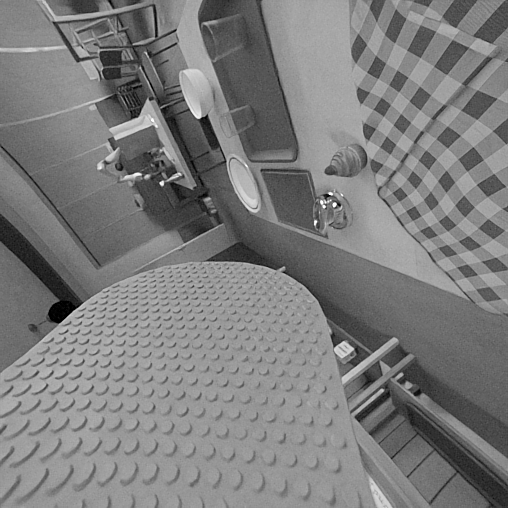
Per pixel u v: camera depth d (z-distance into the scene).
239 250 4.783
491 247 0.424
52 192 4.671
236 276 0.122
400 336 2.128
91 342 0.087
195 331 0.090
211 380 0.072
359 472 0.053
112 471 0.055
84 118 4.545
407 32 0.379
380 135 0.481
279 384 0.071
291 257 3.250
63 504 0.053
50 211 4.703
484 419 1.856
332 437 0.058
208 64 0.917
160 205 5.069
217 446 0.058
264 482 0.052
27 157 4.414
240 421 0.062
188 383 0.072
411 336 2.002
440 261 0.510
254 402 0.066
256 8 0.565
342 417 0.062
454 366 1.778
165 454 0.056
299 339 0.084
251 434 0.060
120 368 0.078
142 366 0.077
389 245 0.613
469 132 0.372
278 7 0.544
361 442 1.738
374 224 0.619
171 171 2.614
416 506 1.525
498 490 1.673
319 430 0.060
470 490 1.876
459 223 0.443
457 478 1.909
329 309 3.080
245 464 0.054
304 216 0.868
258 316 0.095
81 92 4.437
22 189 4.469
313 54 0.522
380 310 2.181
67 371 0.077
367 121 0.479
